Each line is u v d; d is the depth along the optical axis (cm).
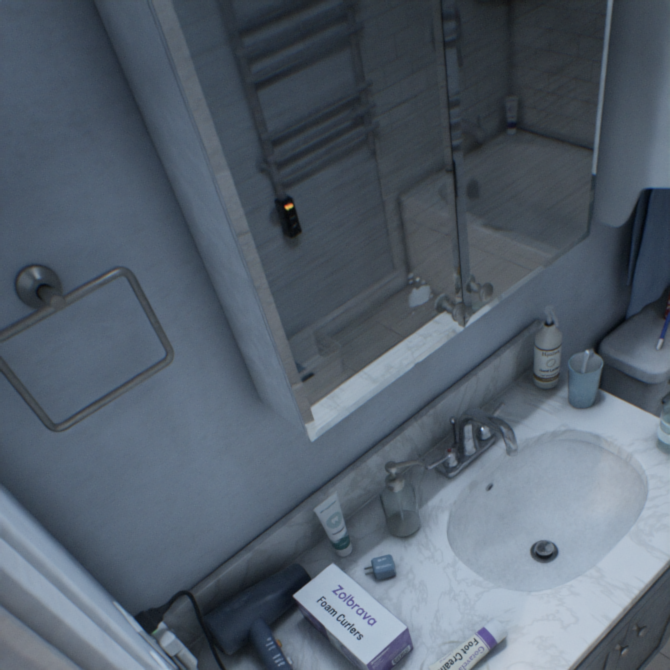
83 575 77.8
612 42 111.8
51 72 61.6
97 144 67.4
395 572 120.3
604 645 128.0
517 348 140.5
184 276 81.6
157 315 81.9
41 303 70.8
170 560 106.0
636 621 137.7
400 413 127.6
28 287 69.1
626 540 119.5
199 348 88.6
